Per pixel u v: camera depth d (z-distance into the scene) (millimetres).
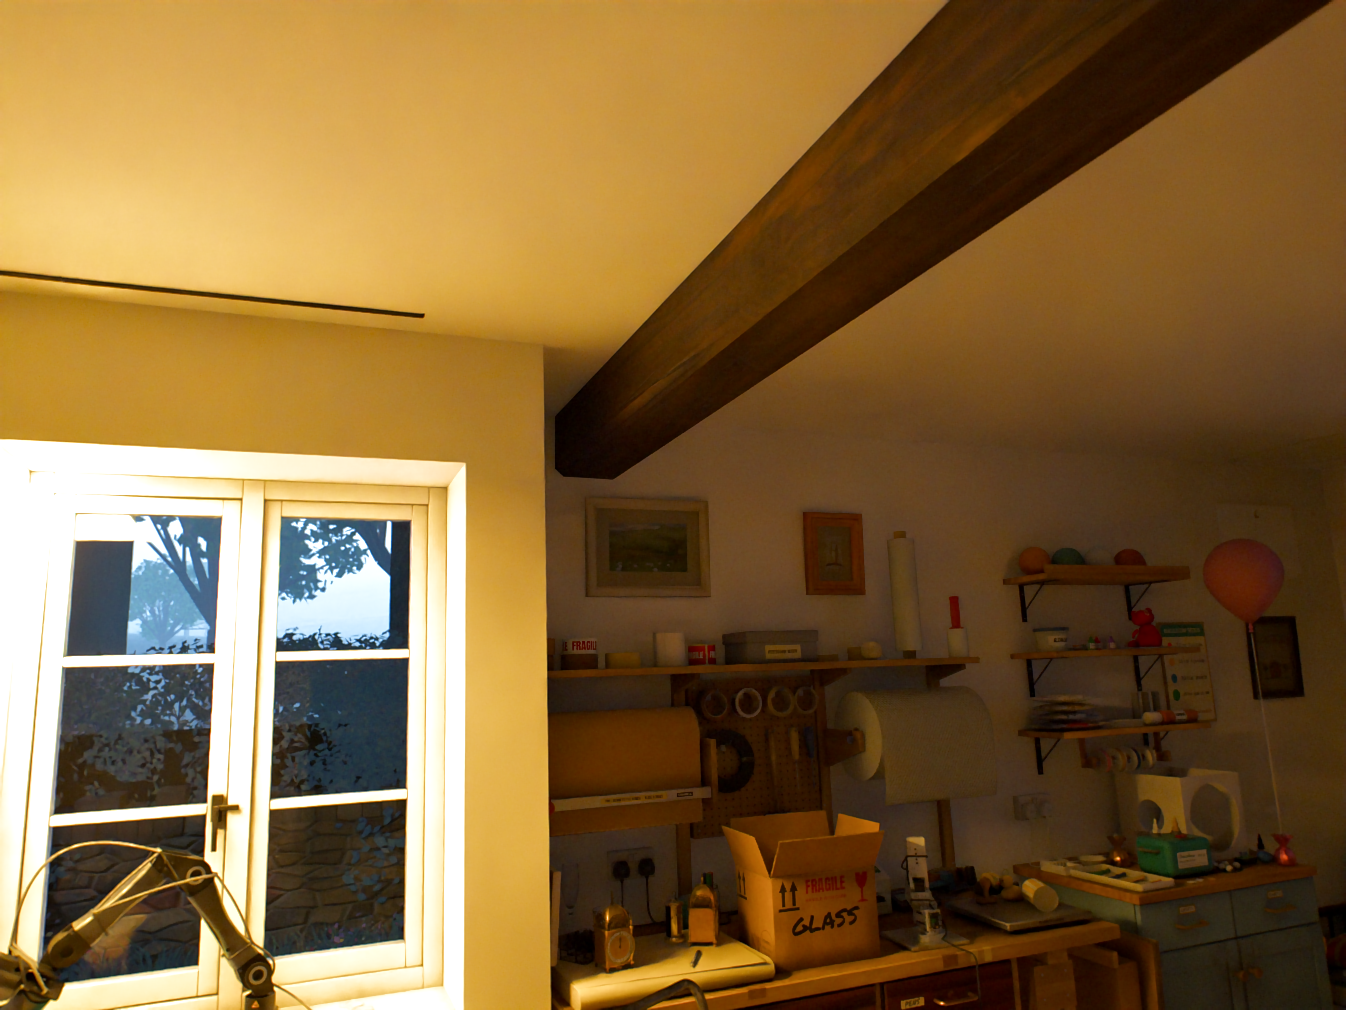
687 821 2768
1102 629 3837
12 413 1983
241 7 1212
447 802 2405
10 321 2013
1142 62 1060
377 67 1339
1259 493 4341
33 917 2090
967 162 1258
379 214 1754
